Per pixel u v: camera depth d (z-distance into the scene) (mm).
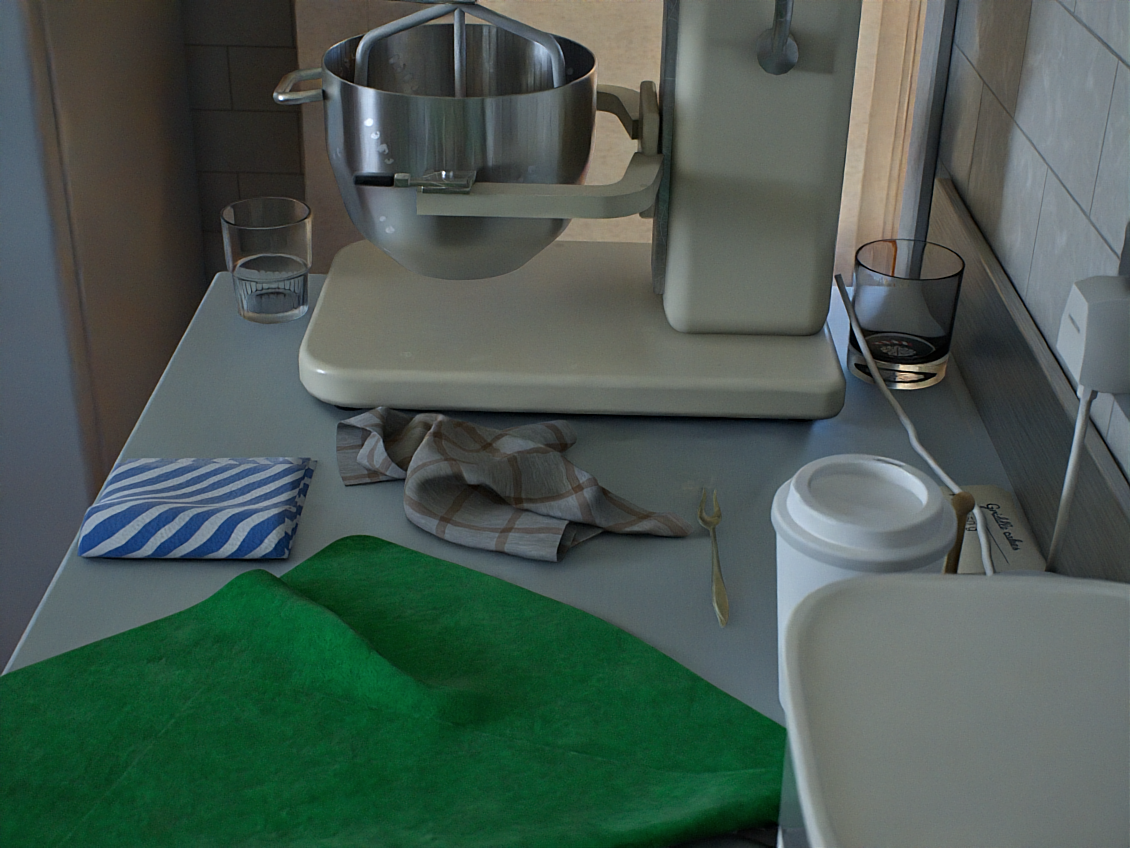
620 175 2296
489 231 1130
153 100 2205
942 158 1377
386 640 913
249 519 990
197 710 850
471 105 1074
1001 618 603
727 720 854
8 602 2054
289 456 1103
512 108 1083
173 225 2331
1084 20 997
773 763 824
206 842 762
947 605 610
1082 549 932
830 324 1316
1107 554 889
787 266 1166
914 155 1422
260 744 827
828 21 1081
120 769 811
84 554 978
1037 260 1086
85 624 925
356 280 1275
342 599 948
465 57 1159
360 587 960
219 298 1337
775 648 918
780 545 817
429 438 1060
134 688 868
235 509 1000
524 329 1200
